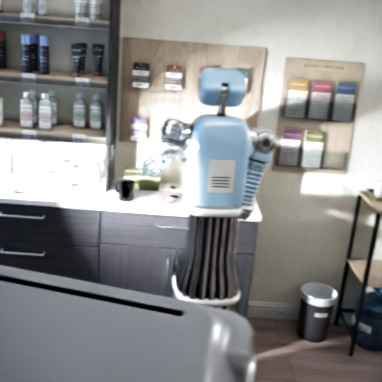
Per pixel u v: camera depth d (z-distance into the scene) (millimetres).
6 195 2707
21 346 1068
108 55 2643
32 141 2972
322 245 3264
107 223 2724
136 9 2851
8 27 2873
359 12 2848
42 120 2812
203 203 2176
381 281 2975
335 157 3079
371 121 3027
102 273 2811
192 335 1120
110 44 2627
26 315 1154
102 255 2779
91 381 993
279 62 2931
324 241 3256
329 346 3155
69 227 2732
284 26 2872
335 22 2864
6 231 2742
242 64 2920
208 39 2896
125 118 3016
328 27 2872
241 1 2835
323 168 3100
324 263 3301
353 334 3032
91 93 2978
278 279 3337
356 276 3327
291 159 3066
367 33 2881
